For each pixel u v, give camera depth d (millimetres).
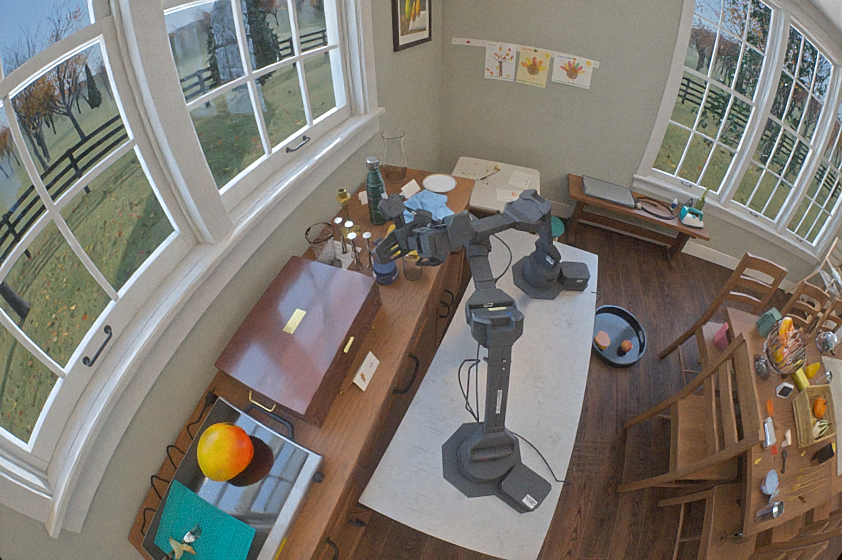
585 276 1031
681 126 1665
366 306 795
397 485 639
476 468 600
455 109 2271
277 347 674
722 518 527
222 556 362
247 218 756
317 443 629
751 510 347
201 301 661
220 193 741
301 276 830
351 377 755
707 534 523
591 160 2141
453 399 803
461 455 624
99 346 422
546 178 2407
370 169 1011
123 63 336
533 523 547
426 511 591
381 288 960
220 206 670
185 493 449
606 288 2015
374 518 1099
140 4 268
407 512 589
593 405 1440
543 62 1772
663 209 1971
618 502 1035
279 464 544
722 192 1786
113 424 393
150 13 301
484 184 2024
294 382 615
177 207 602
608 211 2374
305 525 486
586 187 2036
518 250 1205
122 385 414
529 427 732
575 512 1048
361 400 711
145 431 496
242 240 769
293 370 635
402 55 1416
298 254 1073
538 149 2260
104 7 233
